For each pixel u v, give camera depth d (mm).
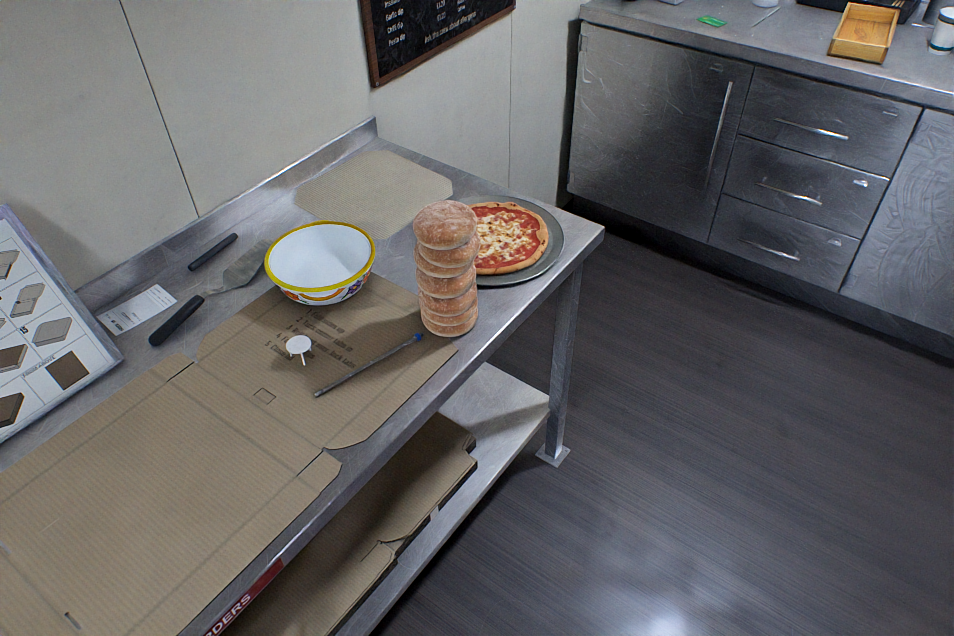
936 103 1924
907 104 1982
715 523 1984
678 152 2504
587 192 2862
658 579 1869
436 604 1831
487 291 1421
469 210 1193
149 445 1158
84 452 1151
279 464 1127
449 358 1287
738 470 2108
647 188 2673
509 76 2306
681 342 2491
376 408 1206
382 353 1298
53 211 1265
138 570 1003
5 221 1170
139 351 1317
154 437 1170
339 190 1688
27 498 1091
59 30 1153
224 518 1060
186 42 1339
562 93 2655
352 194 1677
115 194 1348
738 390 2329
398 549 1663
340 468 1120
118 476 1117
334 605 1553
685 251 2825
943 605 1811
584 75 2555
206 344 1323
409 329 1342
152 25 1273
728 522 1986
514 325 1379
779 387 2336
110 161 1313
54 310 1222
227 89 1454
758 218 2464
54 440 1169
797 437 2191
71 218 1297
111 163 1316
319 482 1102
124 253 1415
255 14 1436
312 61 1606
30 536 1045
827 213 2303
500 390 2049
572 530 1975
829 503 2024
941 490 2050
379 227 1579
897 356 2427
